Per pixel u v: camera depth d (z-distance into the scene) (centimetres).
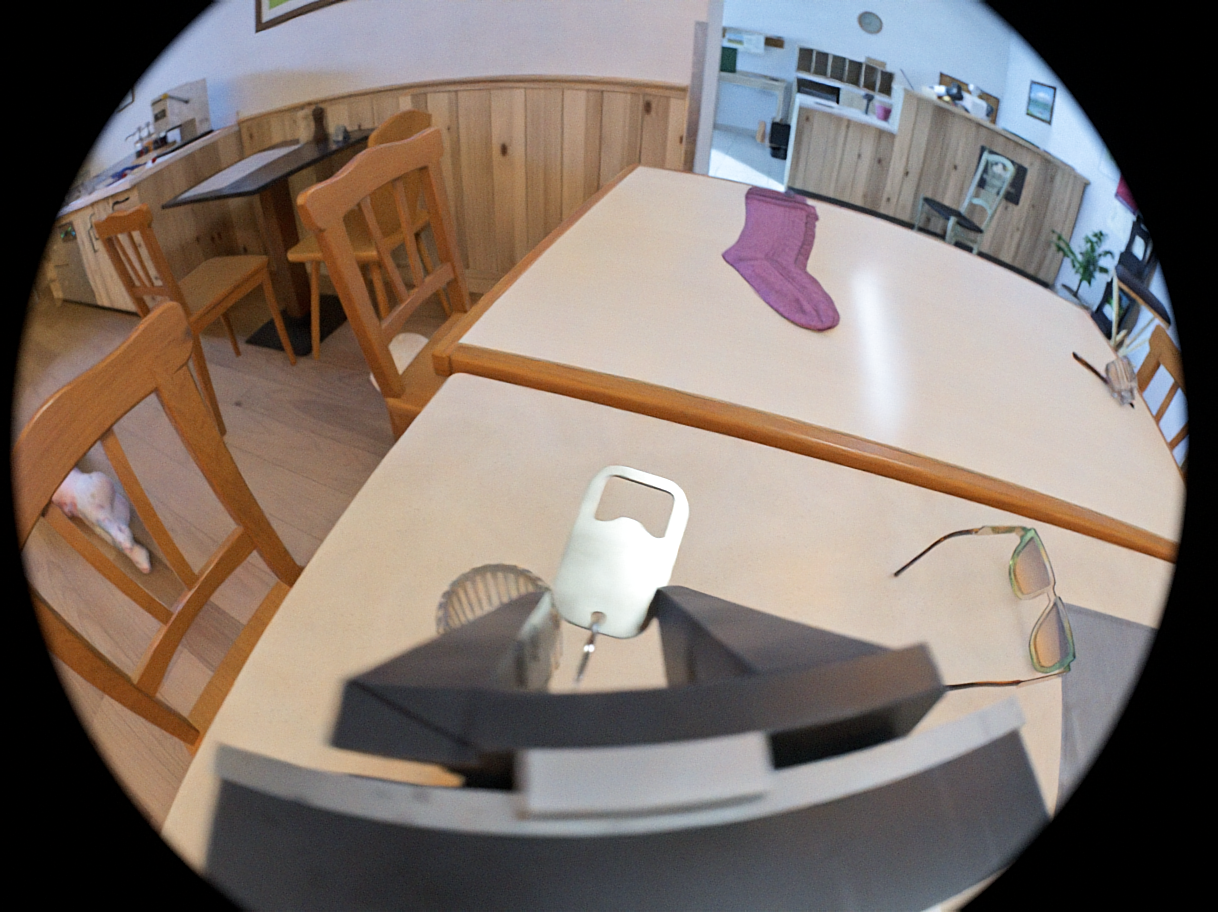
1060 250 216.0
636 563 15.4
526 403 50.2
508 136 161.7
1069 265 261.5
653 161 154.9
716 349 55.4
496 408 49.6
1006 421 50.0
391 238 149.5
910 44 349.9
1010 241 284.9
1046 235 264.8
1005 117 342.4
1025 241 278.1
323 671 30.5
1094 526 38.8
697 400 49.4
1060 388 56.7
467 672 6.1
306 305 191.7
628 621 14.7
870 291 69.1
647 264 69.1
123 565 108.8
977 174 255.4
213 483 51.9
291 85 161.0
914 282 74.0
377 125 168.6
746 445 47.3
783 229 80.3
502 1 125.5
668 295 63.2
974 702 28.7
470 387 51.7
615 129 150.6
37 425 27.4
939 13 304.6
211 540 120.5
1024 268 292.1
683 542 39.8
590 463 45.2
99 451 140.7
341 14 134.1
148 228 92.4
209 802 21.3
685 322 58.9
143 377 40.3
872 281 71.8
